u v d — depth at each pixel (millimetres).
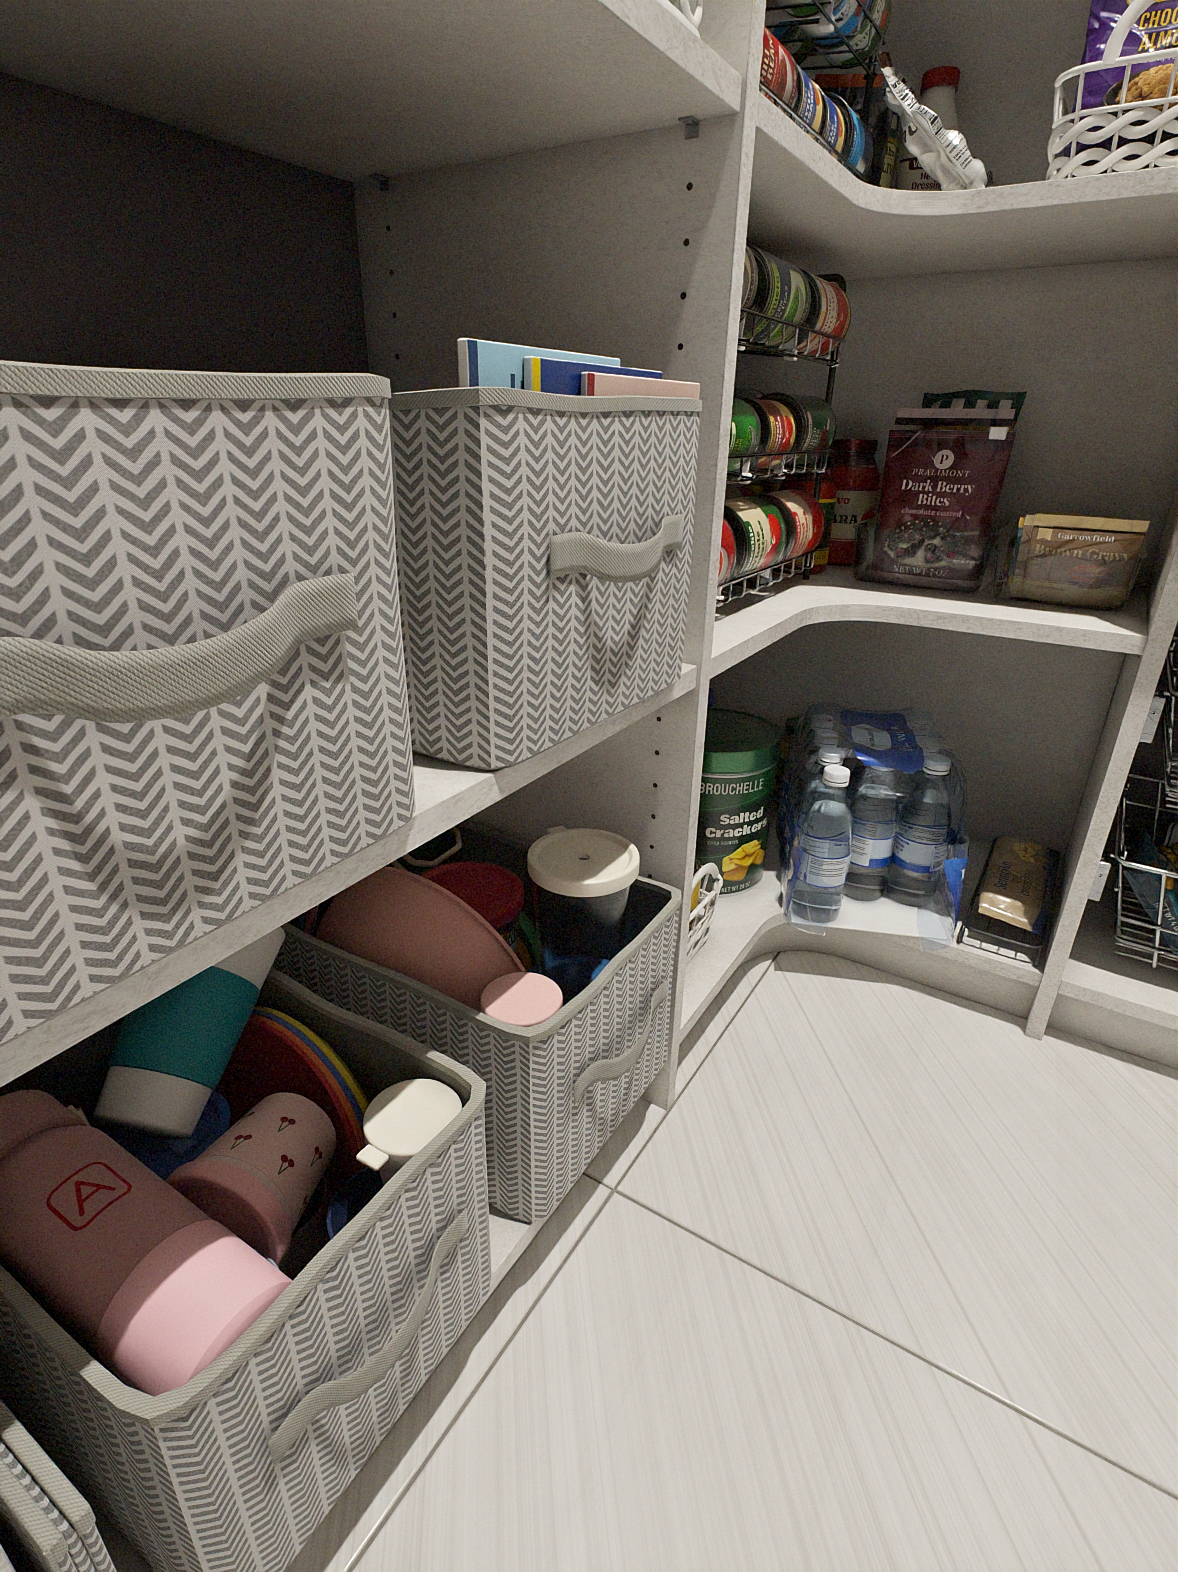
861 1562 531
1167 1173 813
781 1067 939
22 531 221
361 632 337
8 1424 341
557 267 617
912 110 795
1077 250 897
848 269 1028
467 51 437
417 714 465
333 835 351
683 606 590
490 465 390
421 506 409
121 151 536
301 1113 547
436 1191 493
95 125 521
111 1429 376
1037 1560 533
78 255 530
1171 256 919
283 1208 492
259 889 323
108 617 246
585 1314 676
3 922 243
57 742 243
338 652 329
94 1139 463
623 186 571
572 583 457
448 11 395
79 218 525
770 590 979
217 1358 370
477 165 623
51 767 243
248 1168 491
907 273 1048
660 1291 695
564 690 482
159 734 270
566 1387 625
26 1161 440
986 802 1249
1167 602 770
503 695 441
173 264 581
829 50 804
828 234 842
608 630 504
